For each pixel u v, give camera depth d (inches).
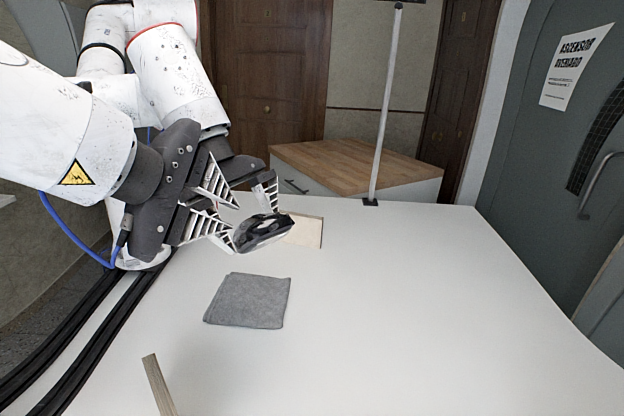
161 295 31.85
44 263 76.91
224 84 123.12
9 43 66.77
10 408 21.26
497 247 43.12
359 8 104.93
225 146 16.62
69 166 8.15
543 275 58.42
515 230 68.99
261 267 36.65
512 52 70.52
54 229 80.08
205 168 13.41
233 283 32.92
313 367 25.48
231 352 26.35
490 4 70.03
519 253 66.90
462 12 86.50
